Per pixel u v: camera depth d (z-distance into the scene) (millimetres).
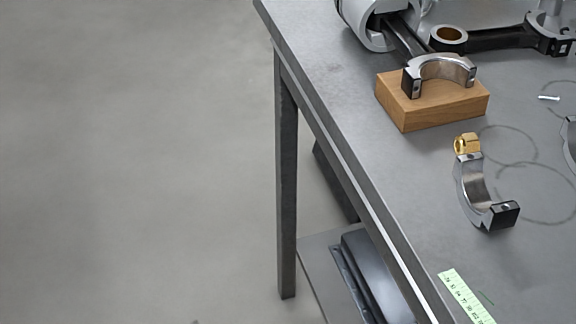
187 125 2253
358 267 1467
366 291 1436
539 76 934
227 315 1668
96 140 2191
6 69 2517
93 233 1875
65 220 1912
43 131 2226
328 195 2000
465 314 625
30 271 1766
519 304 633
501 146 815
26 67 2527
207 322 1652
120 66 2529
